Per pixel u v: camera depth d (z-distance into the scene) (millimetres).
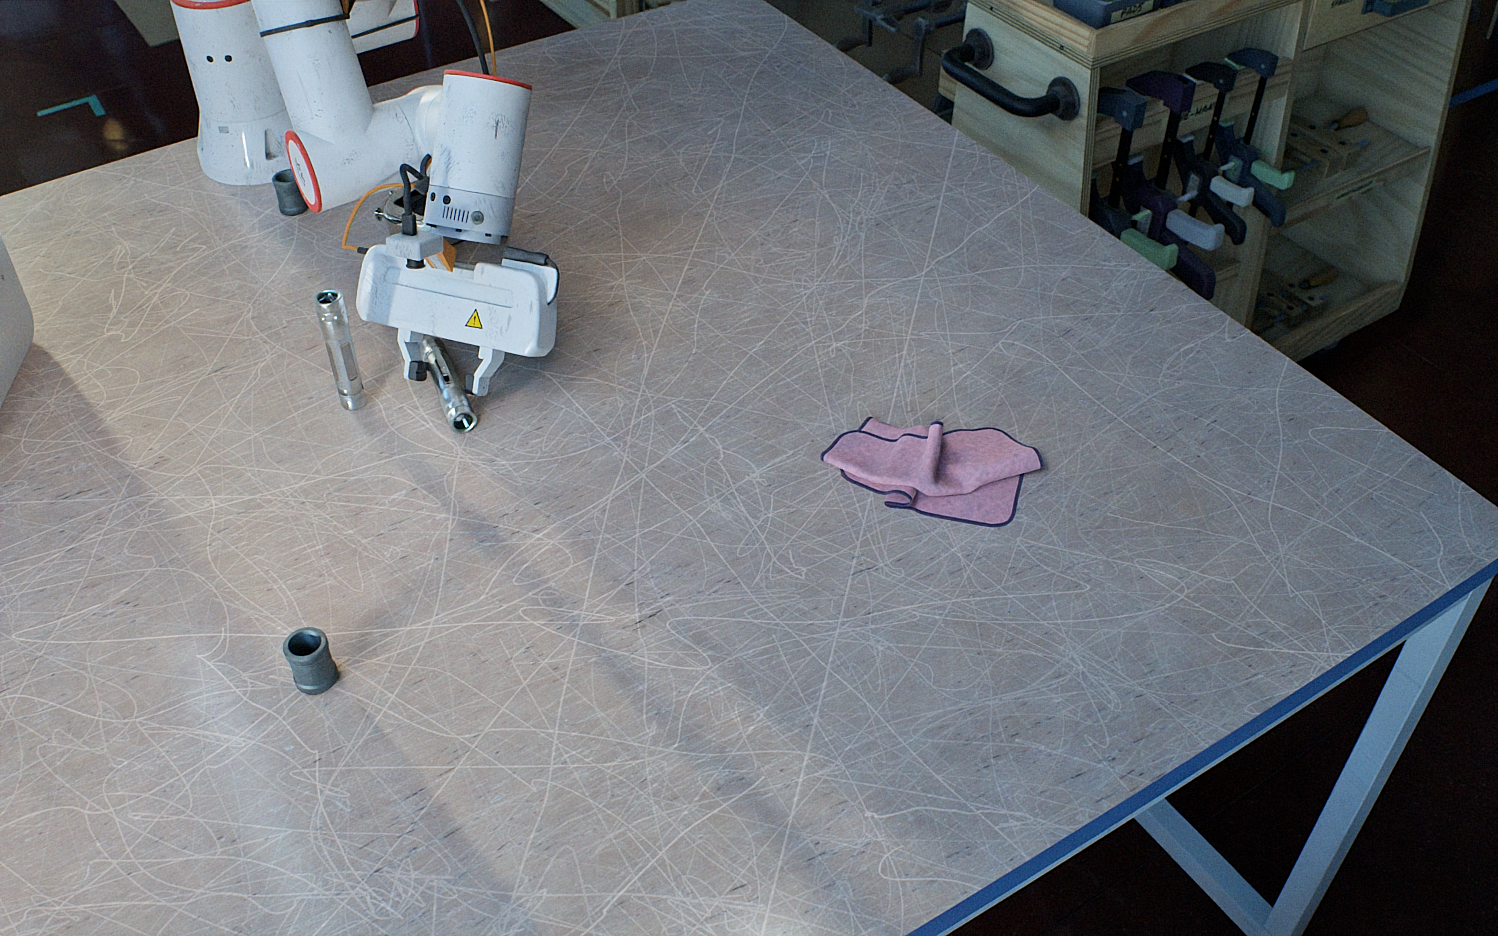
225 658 1063
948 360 1332
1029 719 1020
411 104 1290
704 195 1550
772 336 1360
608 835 949
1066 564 1135
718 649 1071
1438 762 2074
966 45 2047
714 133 1652
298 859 933
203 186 1575
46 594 1111
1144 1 1932
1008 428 1260
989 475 1198
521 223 1510
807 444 1244
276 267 1452
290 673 1052
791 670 1056
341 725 1017
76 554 1144
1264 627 1084
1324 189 2403
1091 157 1977
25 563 1136
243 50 1486
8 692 1036
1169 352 1342
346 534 1162
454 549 1149
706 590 1116
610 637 1080
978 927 1885
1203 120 2095
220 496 1196
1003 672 1053
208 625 1087
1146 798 992
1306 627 1083
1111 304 1399
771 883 922
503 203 1240
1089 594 1111
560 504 1189
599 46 1825
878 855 937
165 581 1122
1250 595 1109
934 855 937
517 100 1224
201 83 1514
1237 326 1373
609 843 944
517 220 1515
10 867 923
